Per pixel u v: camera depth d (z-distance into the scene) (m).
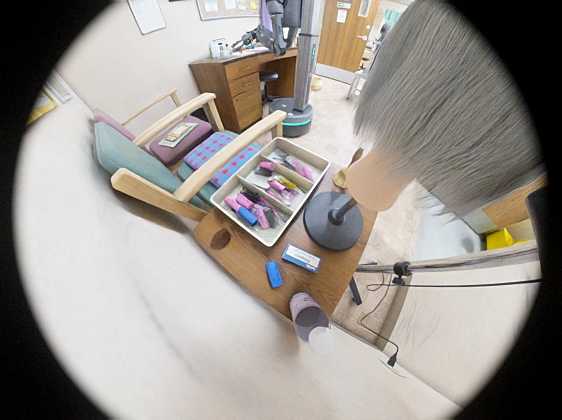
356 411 0.088
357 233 0.374
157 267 0.160
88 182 0.136
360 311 0.733
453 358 0.216
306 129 1.344
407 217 1.014
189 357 0.080
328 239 0.366
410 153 0.068
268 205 0.415
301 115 1.166
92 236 0.091
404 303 0.648
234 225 0.398
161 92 0.840
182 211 0.336
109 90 0.497
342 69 2.124
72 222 0.073
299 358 0.180
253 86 1.081
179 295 0.149
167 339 0.081
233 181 0.421
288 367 0.143
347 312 0.735
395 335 0.548
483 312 0.218
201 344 0.103
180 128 0.785
